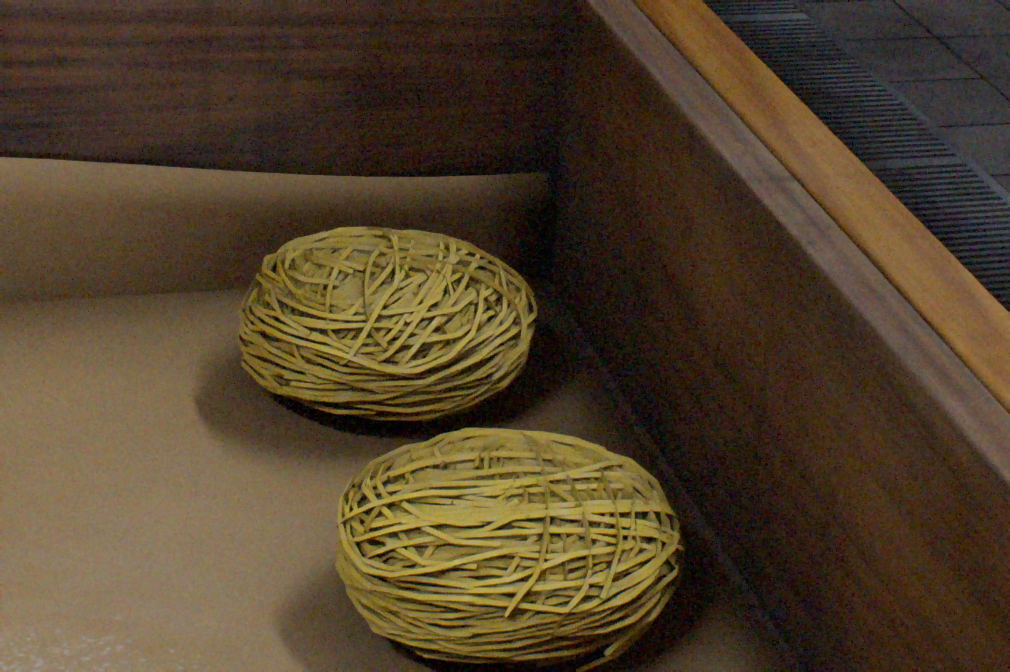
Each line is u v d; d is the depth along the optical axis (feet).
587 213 2.257
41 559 1.854
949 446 1.558
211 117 2.246
